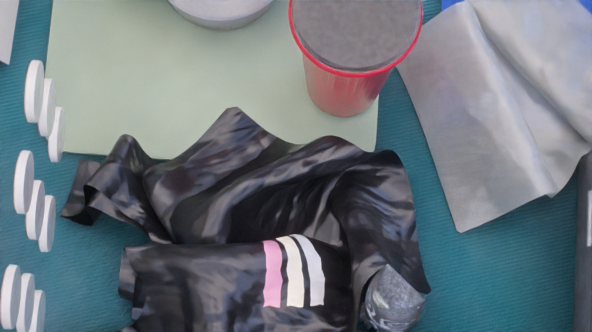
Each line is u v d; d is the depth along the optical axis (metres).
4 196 1.139
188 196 1.100
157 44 1.165
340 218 1.100
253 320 1.066
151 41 1.165
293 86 1.160
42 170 1.144
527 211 1.148
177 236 1.090
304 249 1.086
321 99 1.112
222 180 1.115
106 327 1.119
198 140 1.147
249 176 1.082
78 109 1.152
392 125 1.160
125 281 1.093
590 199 1.086
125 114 1.152
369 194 1.115
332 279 1.091
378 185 1.127
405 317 0.993
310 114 1.156
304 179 1.087
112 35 1.165
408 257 1.099
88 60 1.160
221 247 1.056
